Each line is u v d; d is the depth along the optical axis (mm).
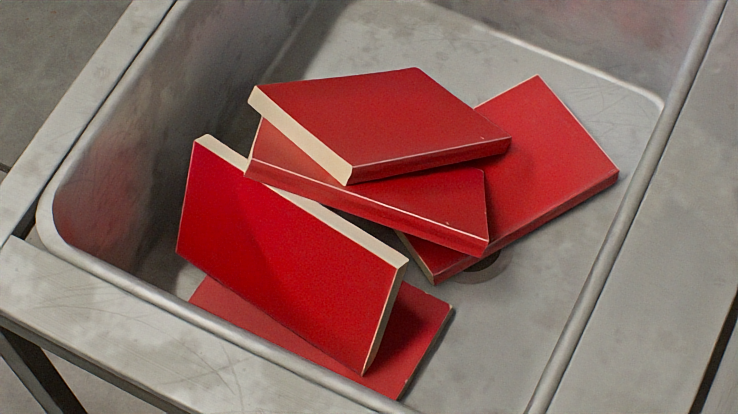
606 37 1004
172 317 743
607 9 974
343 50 1063
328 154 863
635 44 994
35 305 748
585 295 745
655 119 1025
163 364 729
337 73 1052
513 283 955
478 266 962
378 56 1059
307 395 718
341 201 855
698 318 736
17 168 795
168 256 972
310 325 900
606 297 744
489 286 955
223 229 902
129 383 740
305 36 1071
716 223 767
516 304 947
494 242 948
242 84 1013
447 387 916
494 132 968
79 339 737
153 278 963
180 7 855
